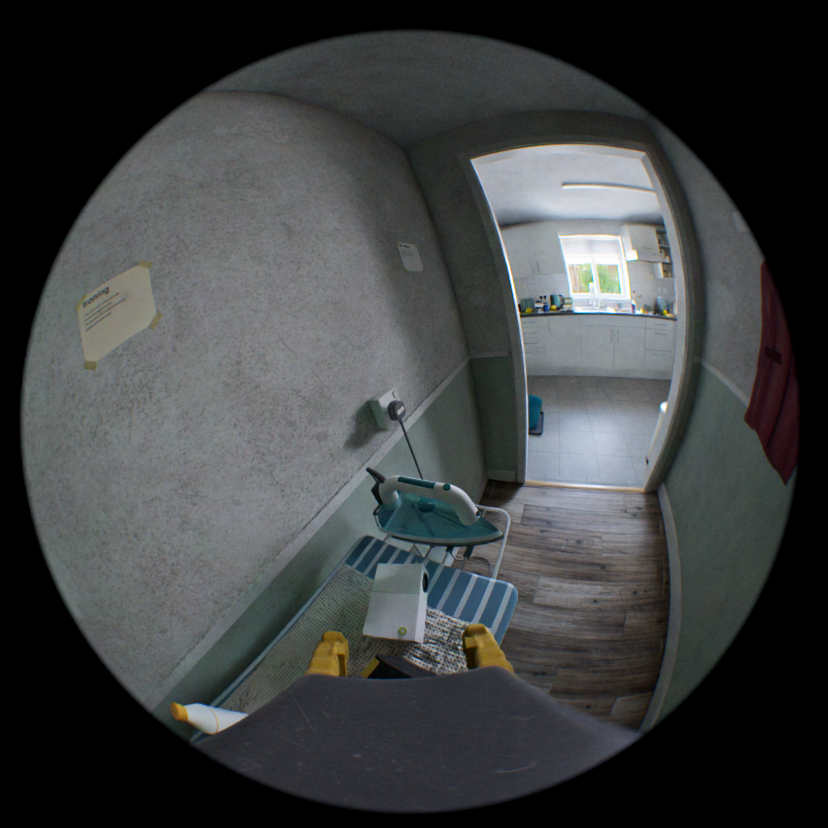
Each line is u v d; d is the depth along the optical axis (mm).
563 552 925
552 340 2476
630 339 1810
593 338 2132
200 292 216
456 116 327
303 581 397
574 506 1136
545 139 288
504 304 939
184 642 117
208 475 260
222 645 185
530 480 1461
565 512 1132
